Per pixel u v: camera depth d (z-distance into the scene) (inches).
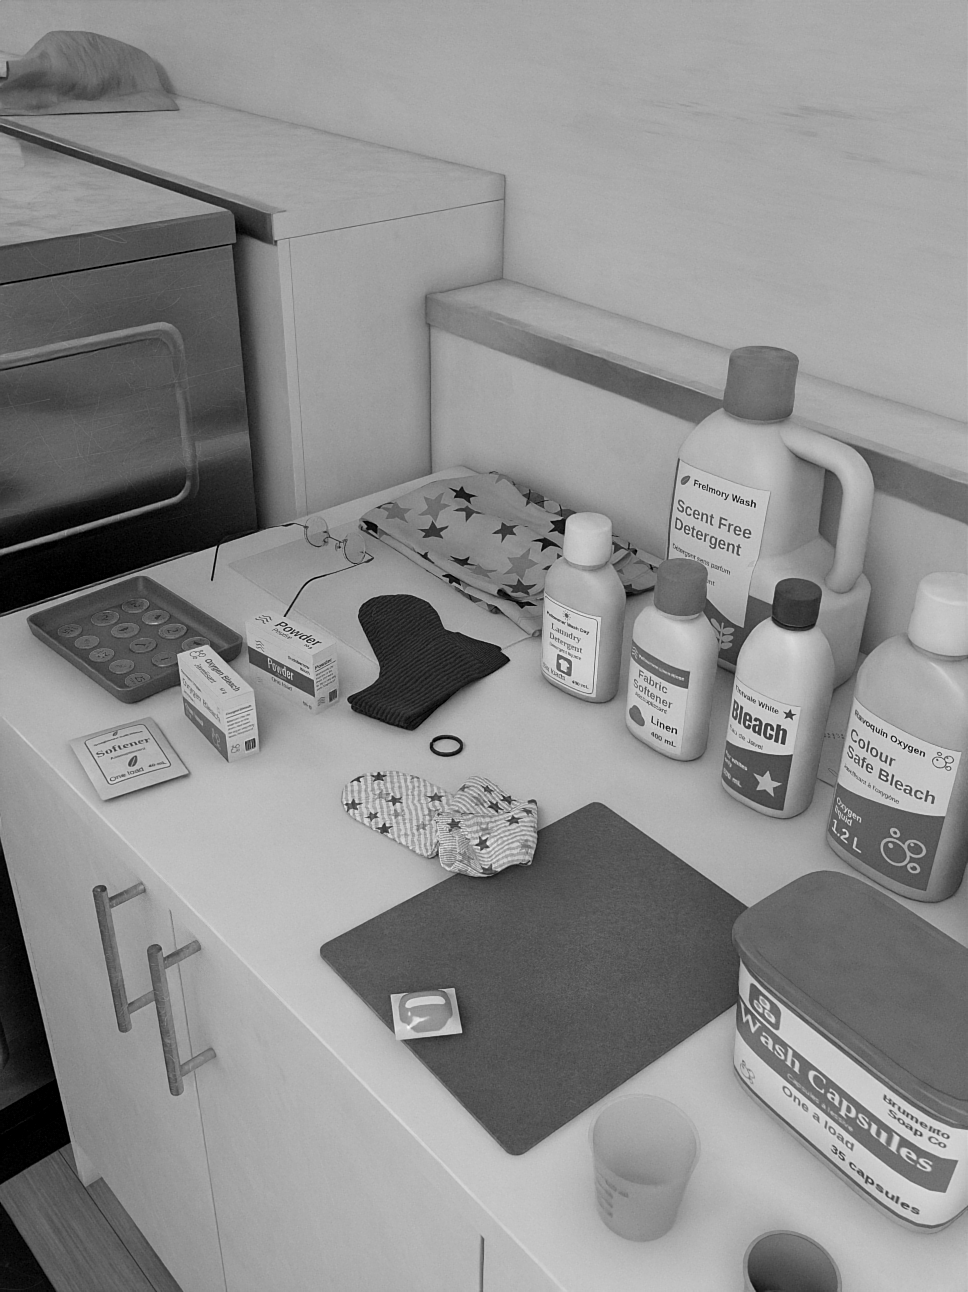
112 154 66.69
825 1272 26.77
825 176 50.88
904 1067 27.34
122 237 53.74
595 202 60.38
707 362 55.66
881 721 36.76
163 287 55.98
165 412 58.52
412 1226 35.82
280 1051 39.10
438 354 64.98
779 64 50.76
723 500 46.54
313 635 46.40
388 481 67.25
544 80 60.23
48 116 76.38
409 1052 33.37
